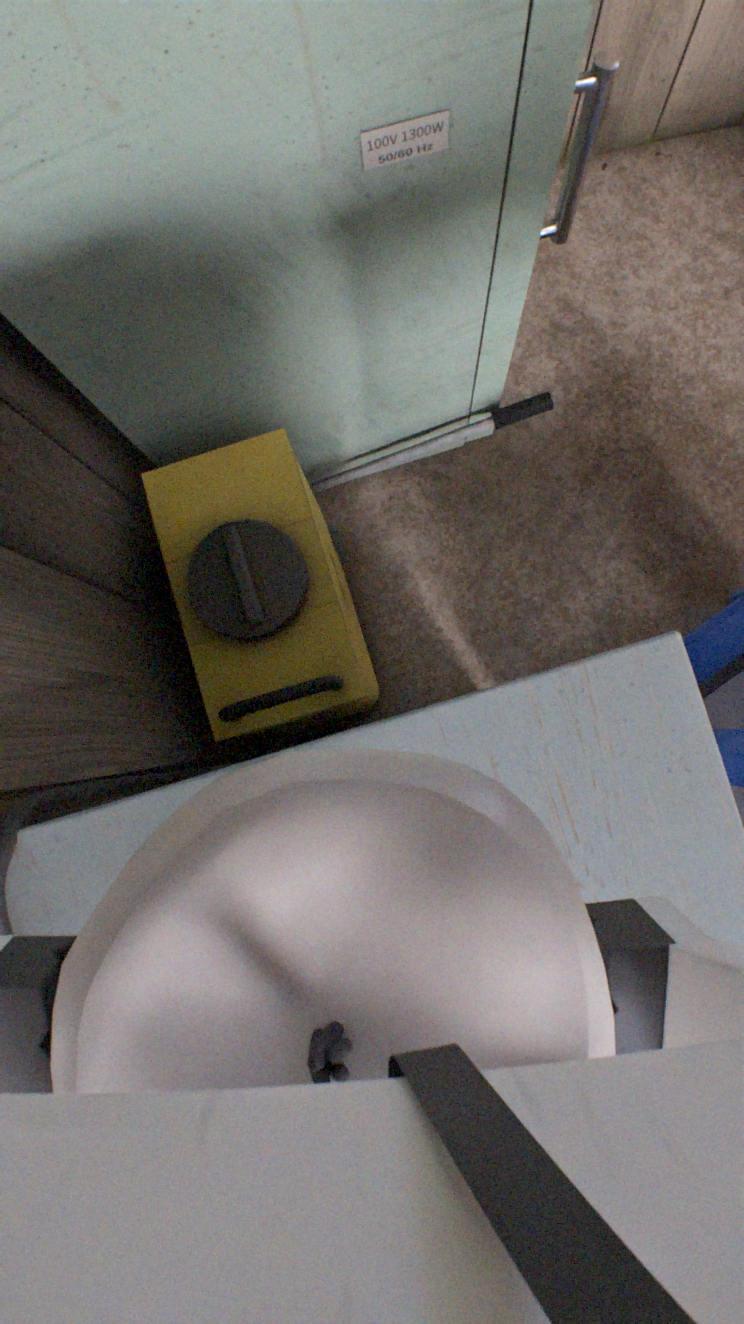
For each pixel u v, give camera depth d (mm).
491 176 580
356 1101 53
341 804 81
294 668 785
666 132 1239
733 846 333
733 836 333
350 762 83
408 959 83
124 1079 79
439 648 1205
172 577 799
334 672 783
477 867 80
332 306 707
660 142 1260
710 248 1239
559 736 341
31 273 531
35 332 602
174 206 513
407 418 1028
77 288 566
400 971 83
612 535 1207
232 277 618
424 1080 54
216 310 657
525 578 1208
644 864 334
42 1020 86
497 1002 82
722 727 929
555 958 82
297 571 771
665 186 1252
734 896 331
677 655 341
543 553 1209
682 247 1241
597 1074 55
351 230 602
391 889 82
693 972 88
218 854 80
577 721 341
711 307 1230
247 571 752
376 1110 52
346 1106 52
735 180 1247
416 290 722
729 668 999
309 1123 50
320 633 787
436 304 758
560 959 82
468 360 907
